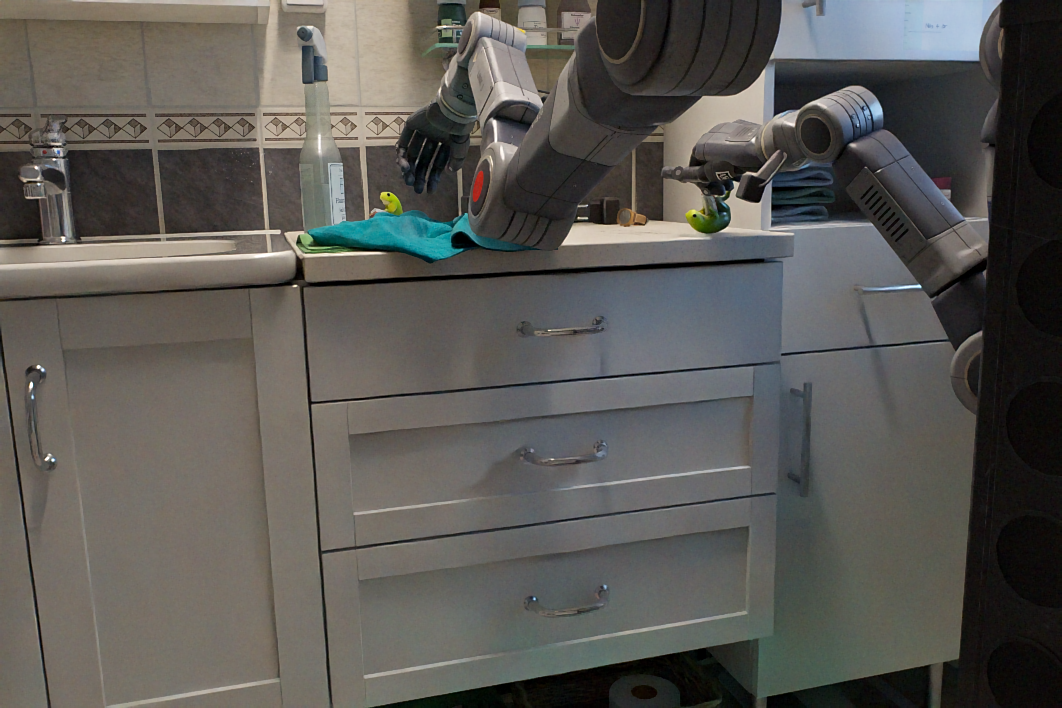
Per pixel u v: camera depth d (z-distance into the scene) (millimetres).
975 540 636
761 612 1286
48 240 1265
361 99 1448
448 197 1513
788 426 1361
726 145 1088
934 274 912
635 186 1601
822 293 1338
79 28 1323
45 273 945
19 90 1315
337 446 1077
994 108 844
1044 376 580
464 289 1087
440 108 1172
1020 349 592
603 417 1175
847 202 1705
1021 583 609
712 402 1215
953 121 1494
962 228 910
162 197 1393
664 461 1211
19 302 957
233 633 1090
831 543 1420
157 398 1019
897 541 1455
